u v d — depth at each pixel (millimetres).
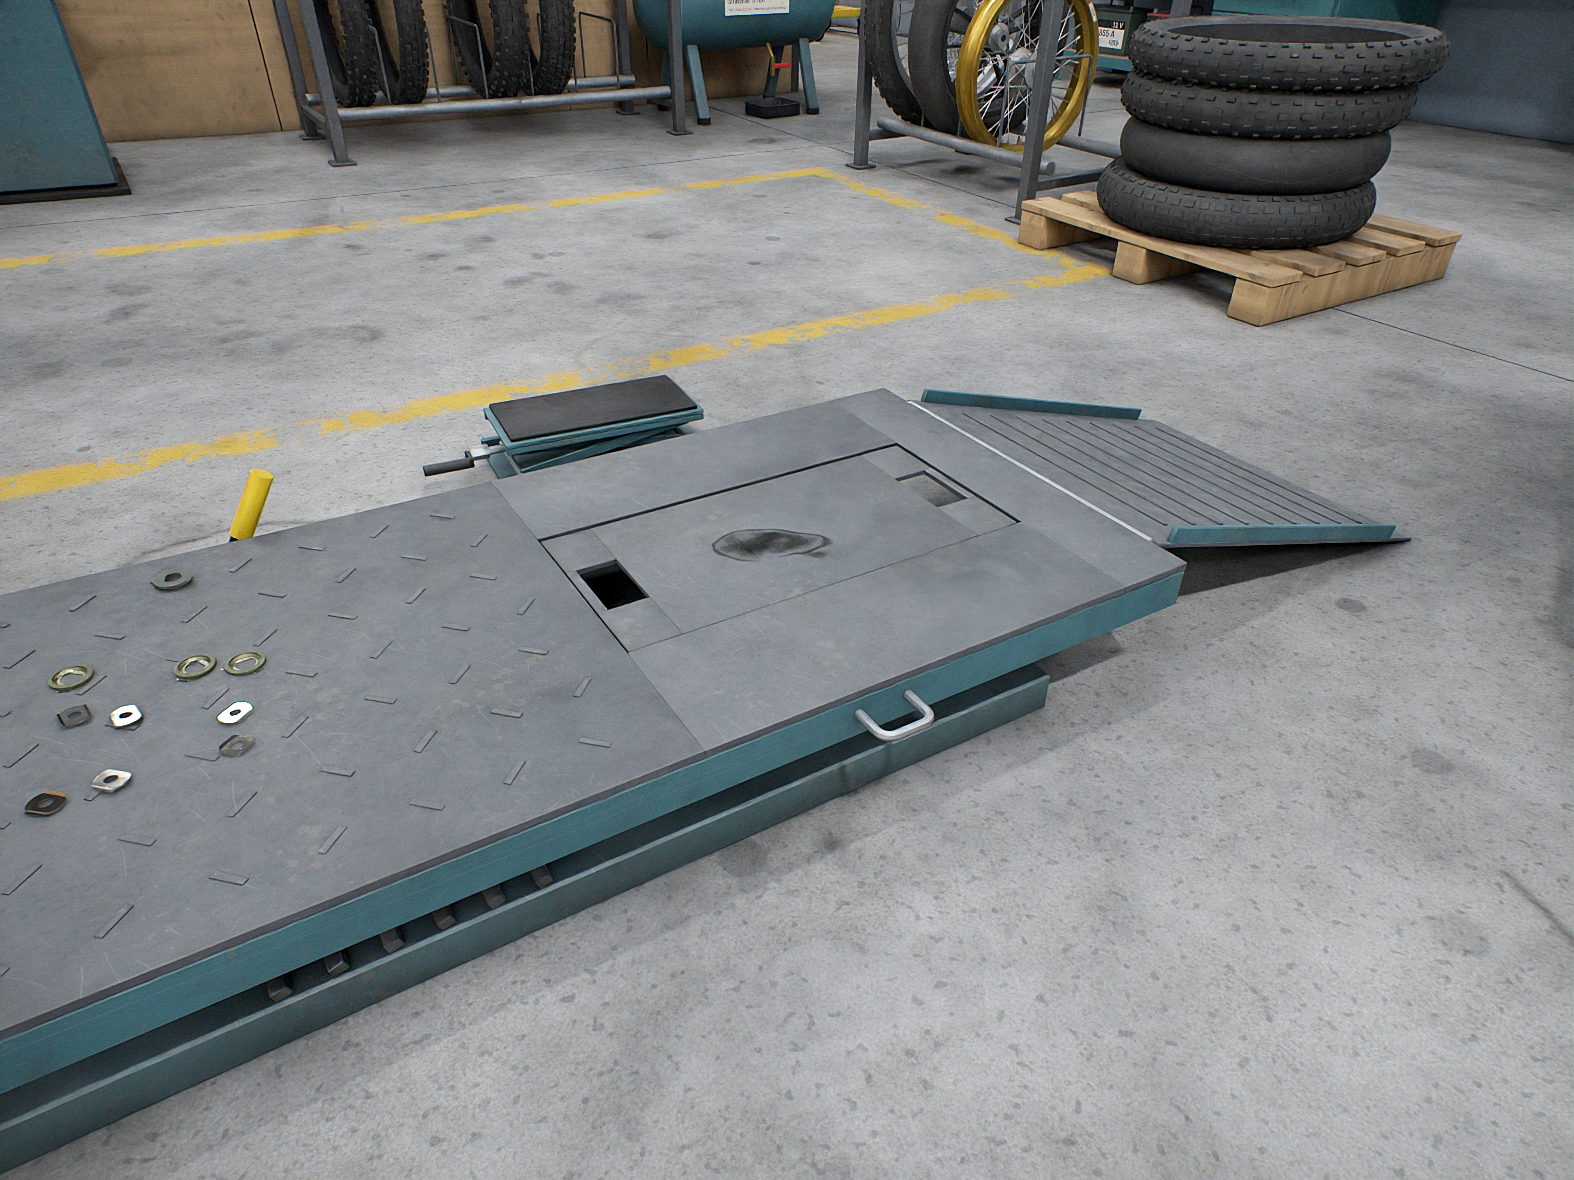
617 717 972
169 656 1041
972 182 3573
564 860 997
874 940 985
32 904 792
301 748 934
